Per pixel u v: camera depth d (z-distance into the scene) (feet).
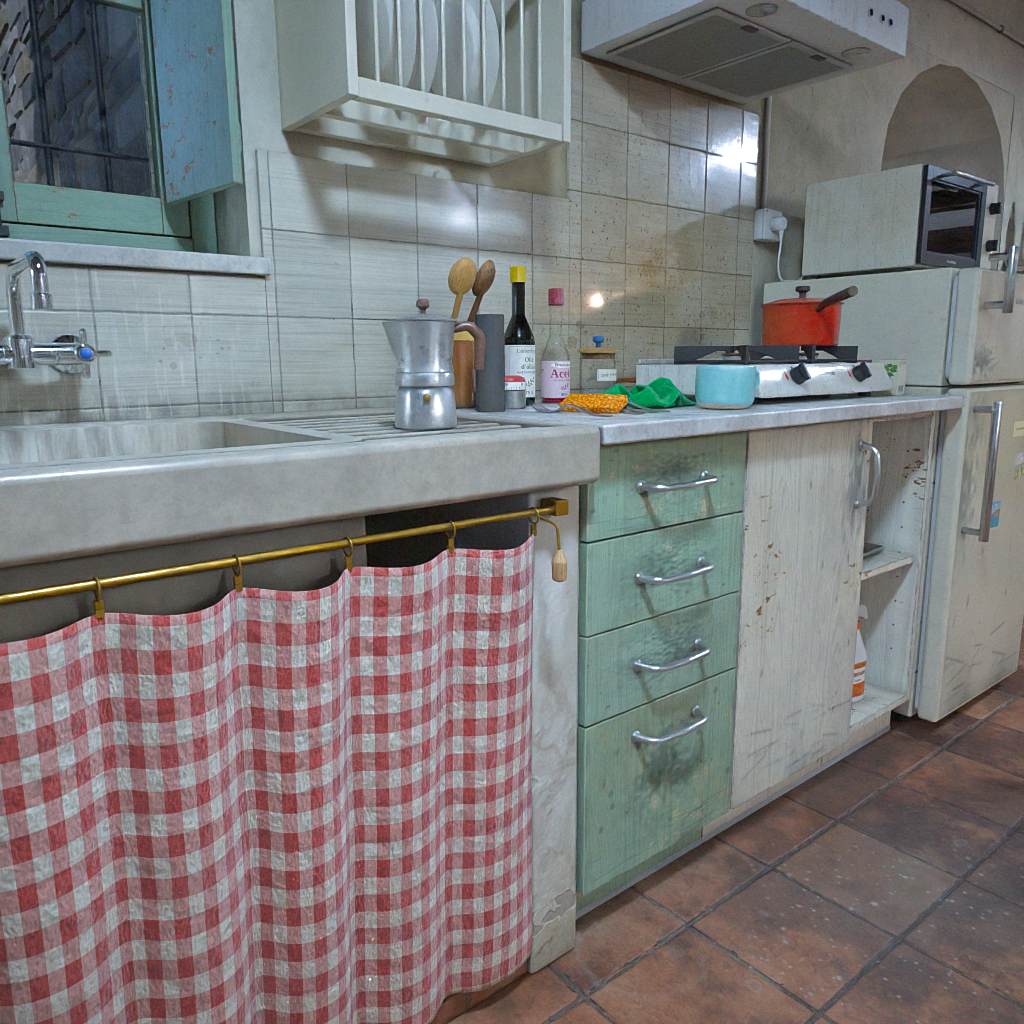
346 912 3.304
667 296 6.824
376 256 5.063
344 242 4.915
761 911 4.699
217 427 4.163
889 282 6.617
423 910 3.541
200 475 2.619
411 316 3.681
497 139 5.023
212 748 2.749
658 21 5.312
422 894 3.520
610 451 3.981
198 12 4.131
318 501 2.897
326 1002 3.264
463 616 3.458
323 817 3.065
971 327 6.180
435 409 3.745
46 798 2.457
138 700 2.601
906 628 6.682
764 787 5.367
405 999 3.584
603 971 4.249
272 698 2.895
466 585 3.423
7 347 3.677
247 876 3.055
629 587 4.215
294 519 2.850
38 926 2.506
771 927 4.567
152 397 4.343
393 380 5.265
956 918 4.634
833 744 5.902
